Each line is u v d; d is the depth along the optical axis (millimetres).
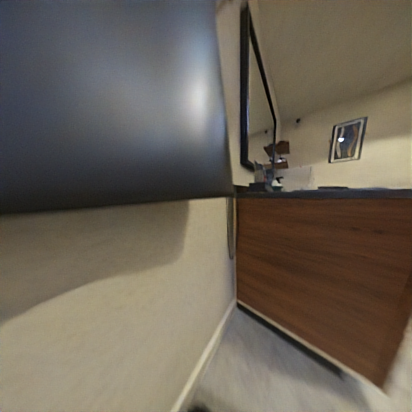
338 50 816
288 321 428
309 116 1487
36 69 67
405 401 328
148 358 234
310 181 1120
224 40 375
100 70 89
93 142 88
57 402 140
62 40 74
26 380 122
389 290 265
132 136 108
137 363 217
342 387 355
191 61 142
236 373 390
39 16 67
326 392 347
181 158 142
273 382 369
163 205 238
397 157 1148
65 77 76
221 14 353
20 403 120
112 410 189
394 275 257
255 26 592
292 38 743
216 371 395
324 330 360
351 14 649
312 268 351
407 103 1067
